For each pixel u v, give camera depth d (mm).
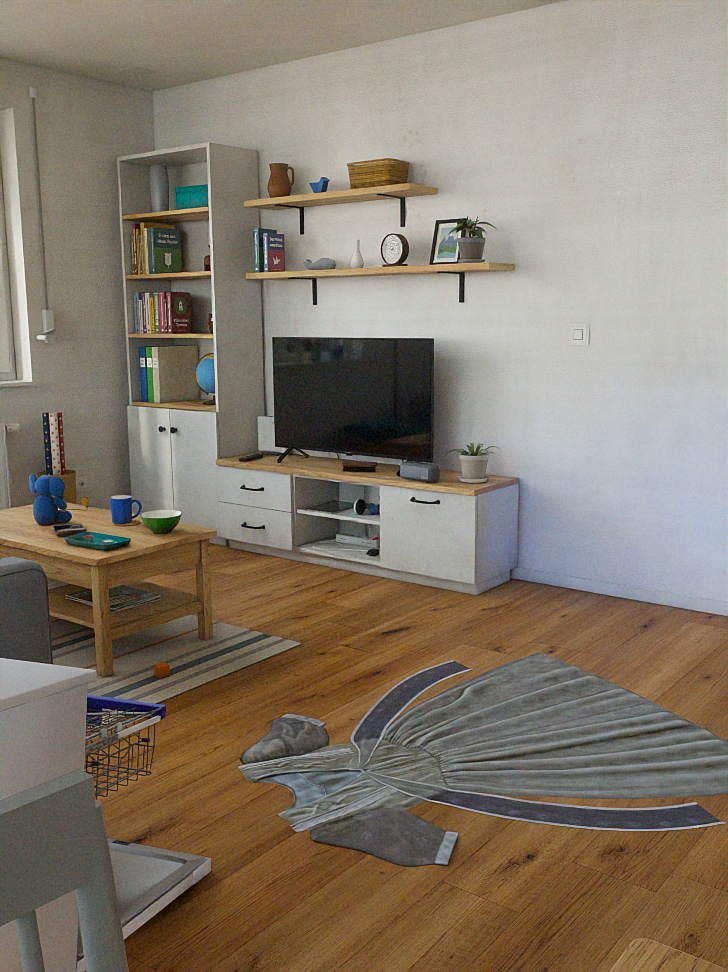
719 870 2099
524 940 1871
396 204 4522
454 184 4321
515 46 4049
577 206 3988
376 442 4551
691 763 2575
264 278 4839
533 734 2754
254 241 4821
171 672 3280
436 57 4281
